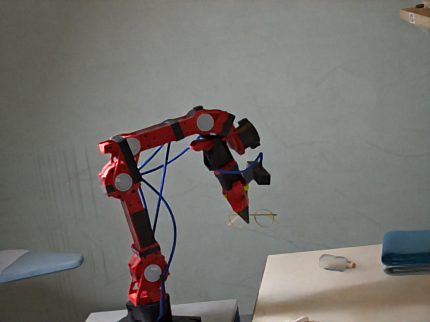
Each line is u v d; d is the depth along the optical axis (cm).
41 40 341.9
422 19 178.6
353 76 328.4
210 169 211.4
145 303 208.8
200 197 344.8
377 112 329.6
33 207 354.9
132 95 341.0
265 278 235.6
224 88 335.7
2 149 352.1
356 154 333.5
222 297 351.1
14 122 349.4
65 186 351.4
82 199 351.5
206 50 334.0
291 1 326.4
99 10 336.7
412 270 222.8
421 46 323.1
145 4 333.9
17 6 340.7
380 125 330.3
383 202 335.5
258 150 338.3
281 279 232.9
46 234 356.2
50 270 288.0
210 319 214.5
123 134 209.0
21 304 363.3
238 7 329.4
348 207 337.6
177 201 346.3
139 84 339.8
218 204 344.3
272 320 204.1
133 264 210.0
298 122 334.3
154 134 205.0
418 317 193.4
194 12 332.0
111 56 339.3
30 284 361.2
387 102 328.5
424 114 327.4
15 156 351.9
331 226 339.9
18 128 349.6
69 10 338.2
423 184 332.2
